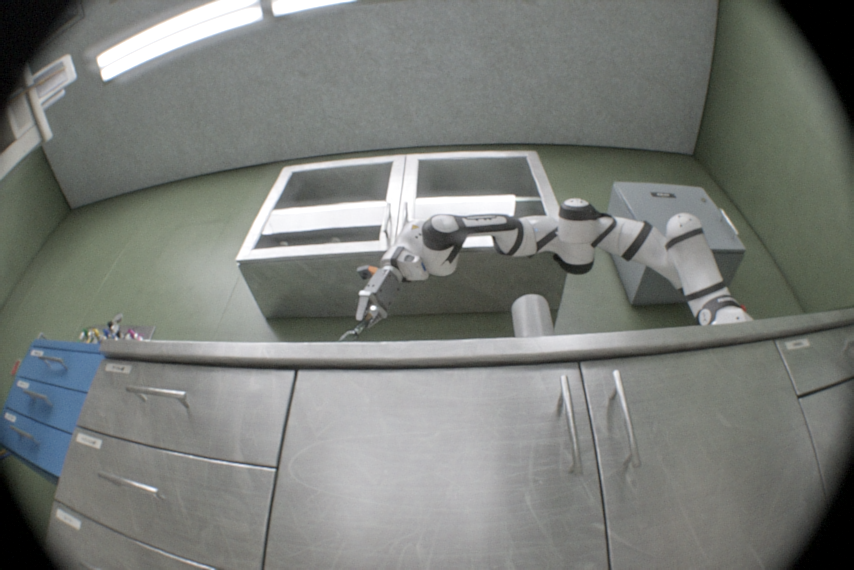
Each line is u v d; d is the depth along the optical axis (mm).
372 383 628
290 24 1794
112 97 1953
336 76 2047
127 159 2335
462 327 1436
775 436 461
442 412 585
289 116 2220
